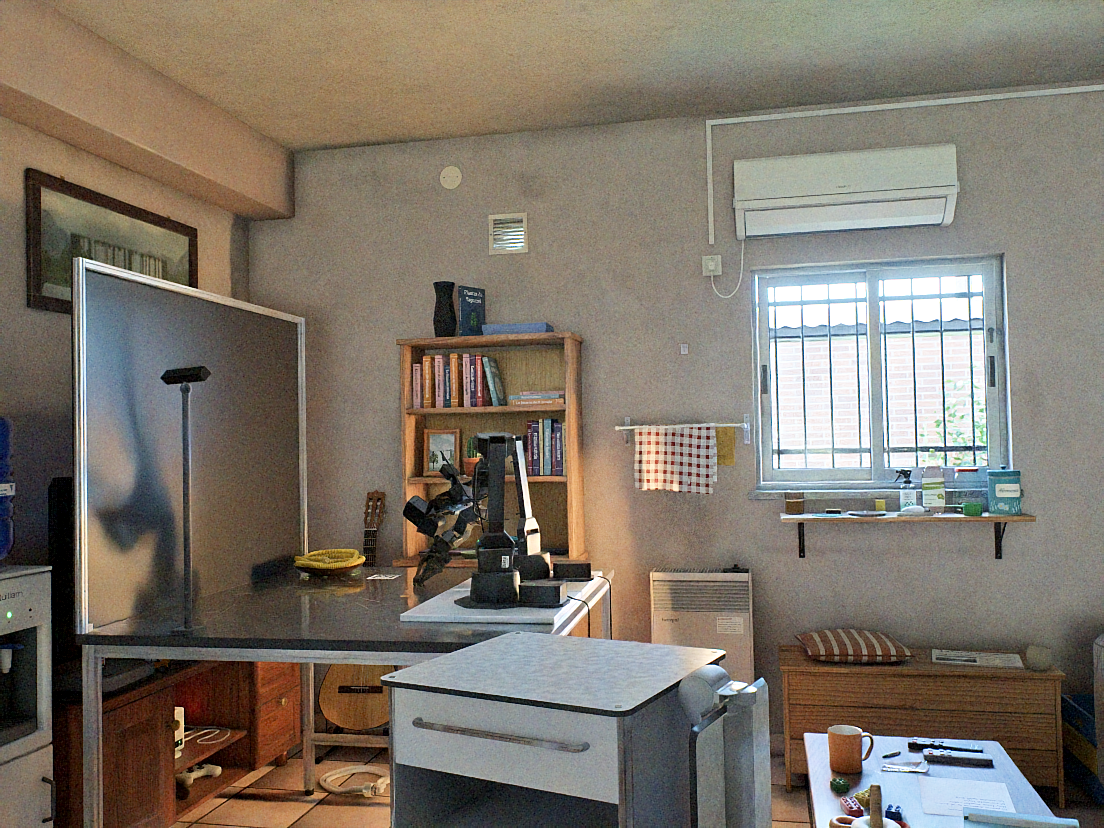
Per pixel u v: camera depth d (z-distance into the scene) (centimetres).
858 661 340.0
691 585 377.5
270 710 362.7
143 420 263.3
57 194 317.7
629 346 399.2
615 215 401.7
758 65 343.1
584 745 140.6
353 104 374.0
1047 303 365.2
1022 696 325.9
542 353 405.1
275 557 335.2
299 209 432.8
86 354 241.0
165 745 299.3
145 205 364.6
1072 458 362.2
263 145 407.3
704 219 393.8
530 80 352.9
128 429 256.8
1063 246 364.5
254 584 312.7
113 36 308.0
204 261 402.4
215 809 337.6
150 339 267.4
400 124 398.5
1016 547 365.6
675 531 393.5
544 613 239.9
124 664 294.6
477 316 404.9
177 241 382.7
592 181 404.2
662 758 150.8
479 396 391.9
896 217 365.3
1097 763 322.4
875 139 380.0
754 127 390.3
